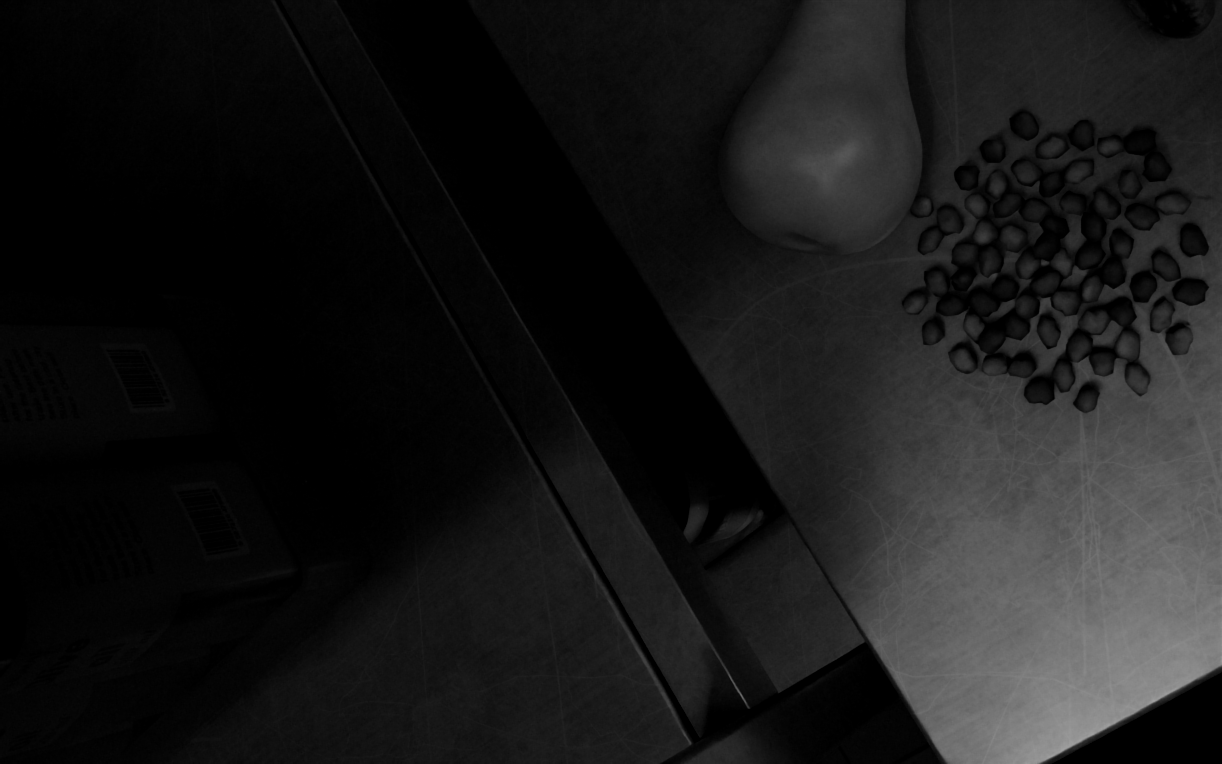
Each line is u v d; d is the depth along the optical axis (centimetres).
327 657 53.2
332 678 53.1
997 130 42.4
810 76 39.7
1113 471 40.8
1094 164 40.8
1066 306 40.8
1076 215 41.2
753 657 45.6
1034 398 41.3
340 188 52.1
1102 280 40.3
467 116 95.7
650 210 49.3
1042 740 42.1
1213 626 39.3
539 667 47.6
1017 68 42.0
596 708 46.4
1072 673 41.6
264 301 54.5
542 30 51.6
